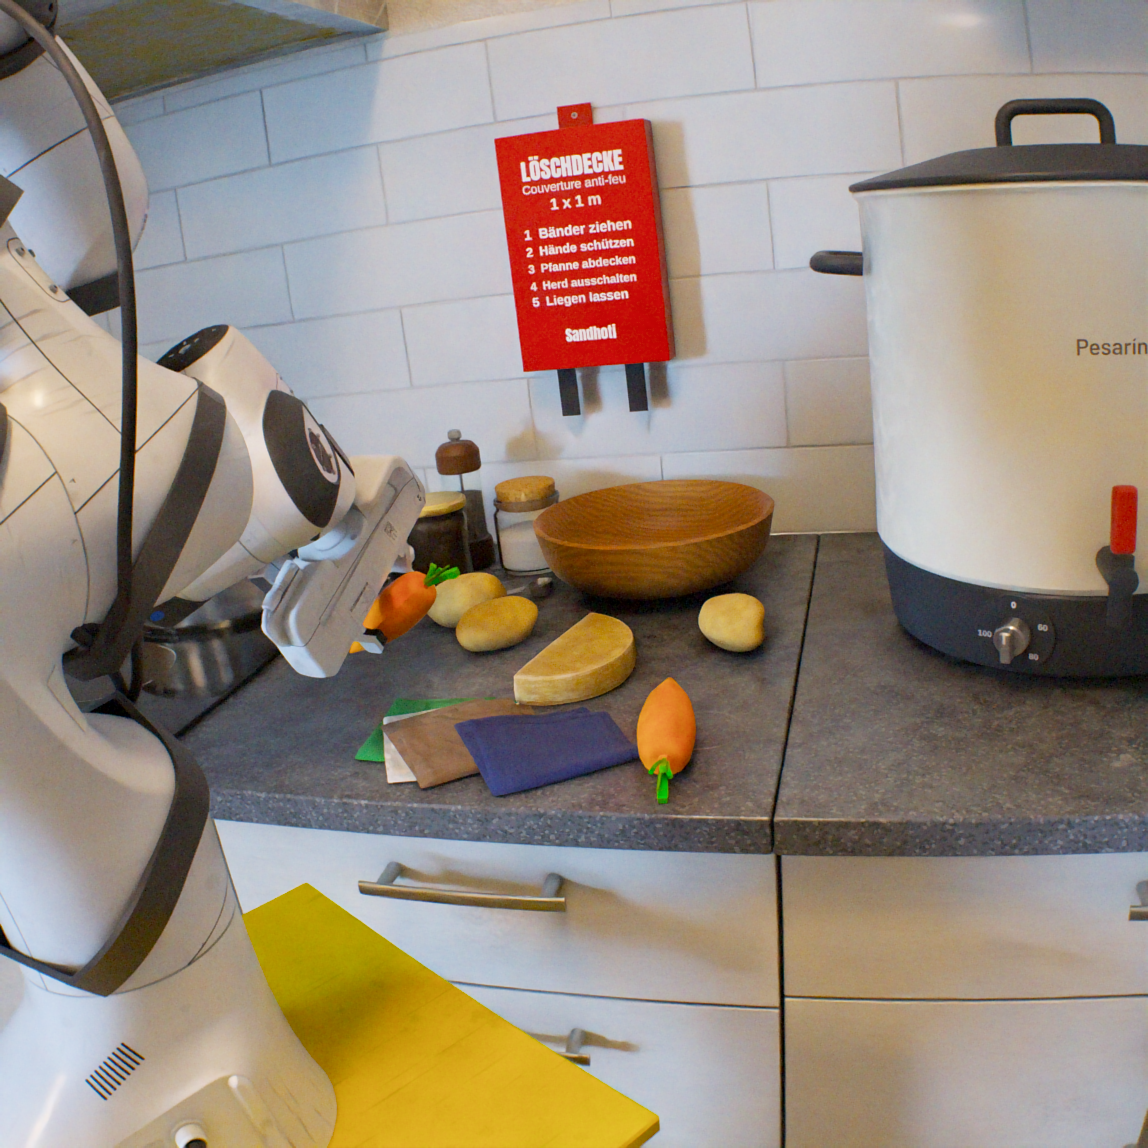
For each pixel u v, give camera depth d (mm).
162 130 1261
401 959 631
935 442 768
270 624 789
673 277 1165
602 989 772
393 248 1237
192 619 1109
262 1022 463
